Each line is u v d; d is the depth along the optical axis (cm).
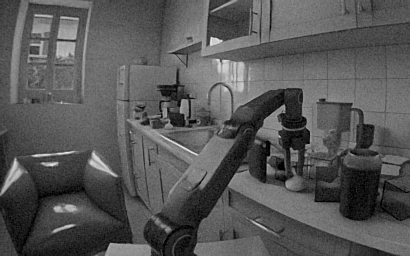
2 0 115.5
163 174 122.4
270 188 60.3
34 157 90.0
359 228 37.7
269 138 128.2
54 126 178.5
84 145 206.2
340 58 103.2
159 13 278.1
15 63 145.0
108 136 230.6
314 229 47.4
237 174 70.8
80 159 116.2
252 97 147.3
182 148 99.3
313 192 57.1
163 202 126.4
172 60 249.4
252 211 64.4
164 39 274.0
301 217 46.6
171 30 256.6
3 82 128.7
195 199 29.3
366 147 84.8
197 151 95.3
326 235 44.9
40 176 86.3
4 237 63.7
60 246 59.8
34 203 66.7
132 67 192.4
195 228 27.1
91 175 100.6
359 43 89.2
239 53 125.6
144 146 152.6
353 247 41.6
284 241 53.9
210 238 84.6
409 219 37.5
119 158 240.0
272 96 51.5
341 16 71.2
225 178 34.7
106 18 223.1
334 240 44.1
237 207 69.8
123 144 195.3
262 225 55.0
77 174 108.7
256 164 64.7
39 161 90.7
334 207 47.8
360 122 78.8
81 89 219.6
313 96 114.3
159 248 23.6
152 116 176.3
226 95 168.1
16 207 48.9
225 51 118.9
